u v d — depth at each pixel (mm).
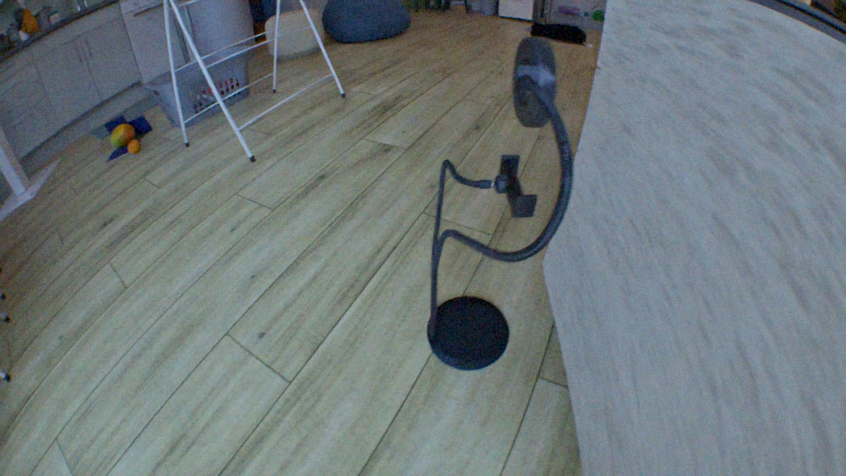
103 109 1874
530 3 3109
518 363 543
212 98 1541
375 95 1499
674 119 223
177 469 388
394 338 597
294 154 1121
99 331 579
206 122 1456
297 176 1014
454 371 542
